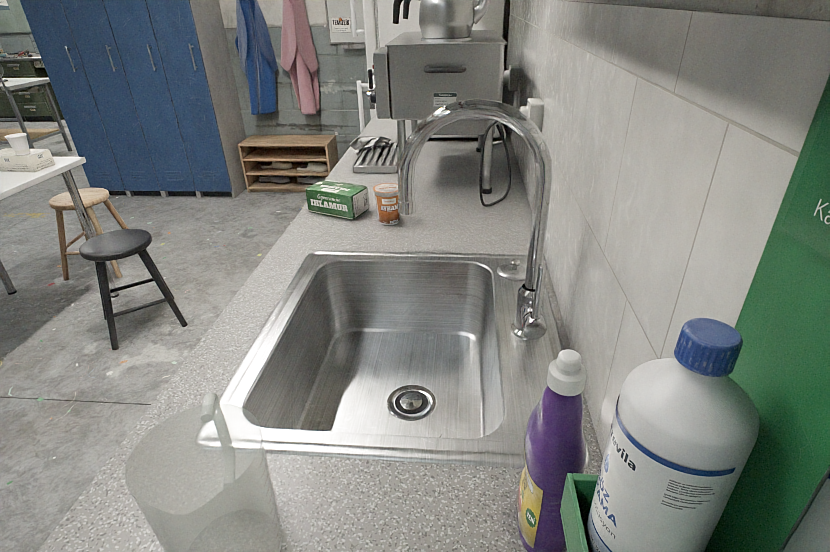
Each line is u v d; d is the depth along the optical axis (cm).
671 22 41.0
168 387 69.9
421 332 108.2
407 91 121.2
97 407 194.0
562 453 40.4
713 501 25.7
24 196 409.6
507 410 64.2
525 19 145.8
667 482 25.6
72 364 217.5
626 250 50.9
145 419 64.6
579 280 70.8
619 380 52.0
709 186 34.0
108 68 349.4
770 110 27.4
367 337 107.2
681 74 38.9
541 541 45.7
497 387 72.0
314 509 52.7
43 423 187.3
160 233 338.1
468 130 127.8
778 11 28.5
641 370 27.7
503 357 73.6
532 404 65.1
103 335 235.9
